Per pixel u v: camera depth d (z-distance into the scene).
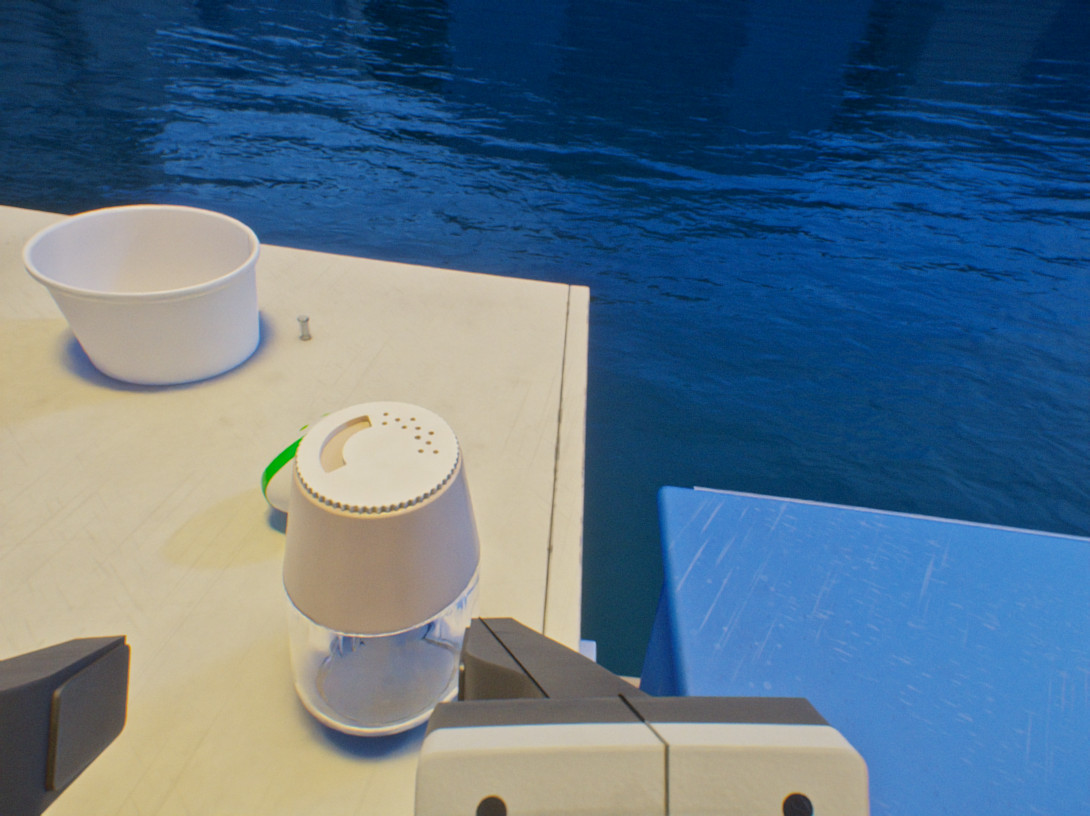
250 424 0.351
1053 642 0.451
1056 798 0.377
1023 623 0.459
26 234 0.469
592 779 0.068
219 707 0.243
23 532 0.292
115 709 0.133
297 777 0.229
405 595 0.193
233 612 0.270
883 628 0.441
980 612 0.461
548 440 0.365
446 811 0.067
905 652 0.430
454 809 0.067
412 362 0.407
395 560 0.186
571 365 0.421
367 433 0.198
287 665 0.256
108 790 0.223
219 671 0.253
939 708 0.405
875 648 0.429
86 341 0.355
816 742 0.070
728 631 0.425
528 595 0.288
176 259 0.411
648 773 0.068
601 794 0.068
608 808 0.068
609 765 0.068
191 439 0.340
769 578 0.460
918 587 0.470
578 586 0.294
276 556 0.291
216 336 0.364
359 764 0.233
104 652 0.131
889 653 0.428
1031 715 0.410
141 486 0.314
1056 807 0.374
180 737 0.236
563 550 0.308
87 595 0.272
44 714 0.117
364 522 0.178
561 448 0.360
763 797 0.069
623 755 0.068
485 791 0.067
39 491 0.308
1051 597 0.478
